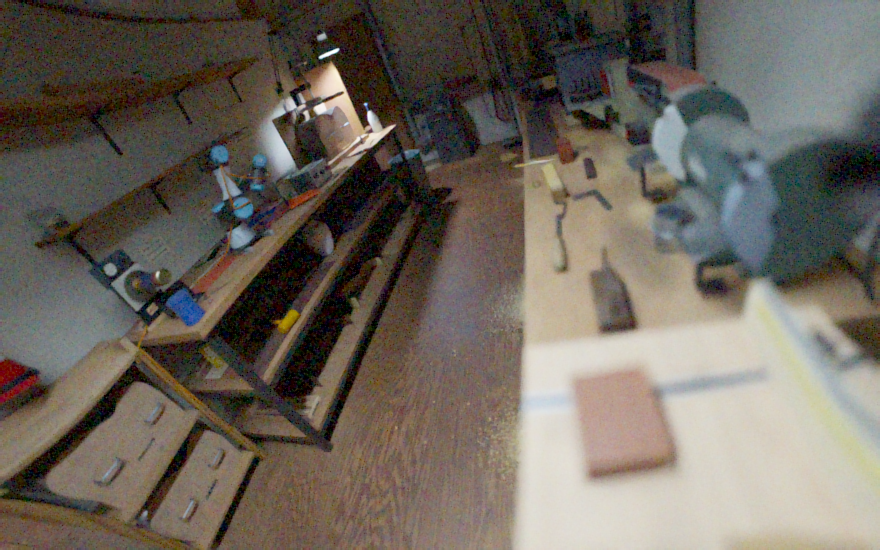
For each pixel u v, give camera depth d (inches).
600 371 12.76
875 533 7.18
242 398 73.74
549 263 29.37
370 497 52.89
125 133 53.85
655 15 42.37
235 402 71.74
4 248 38.79
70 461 36.75
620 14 61.30
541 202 38.16
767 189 15.12
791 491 8.38
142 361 45.82
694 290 21.90
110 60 52.03
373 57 157.39
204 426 61.67
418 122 177.21
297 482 58.81
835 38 18.88
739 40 27.44
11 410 37.51
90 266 47.26
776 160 13.56
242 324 64.72
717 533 8.40
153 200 58.98
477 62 153.52
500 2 134.15
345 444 62.70
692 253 18.00
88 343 45.67
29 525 69.62
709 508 9.01
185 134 66.37
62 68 46.27
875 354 18.05
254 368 54.85
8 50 42.33
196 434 54.41
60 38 46.73
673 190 31.91
